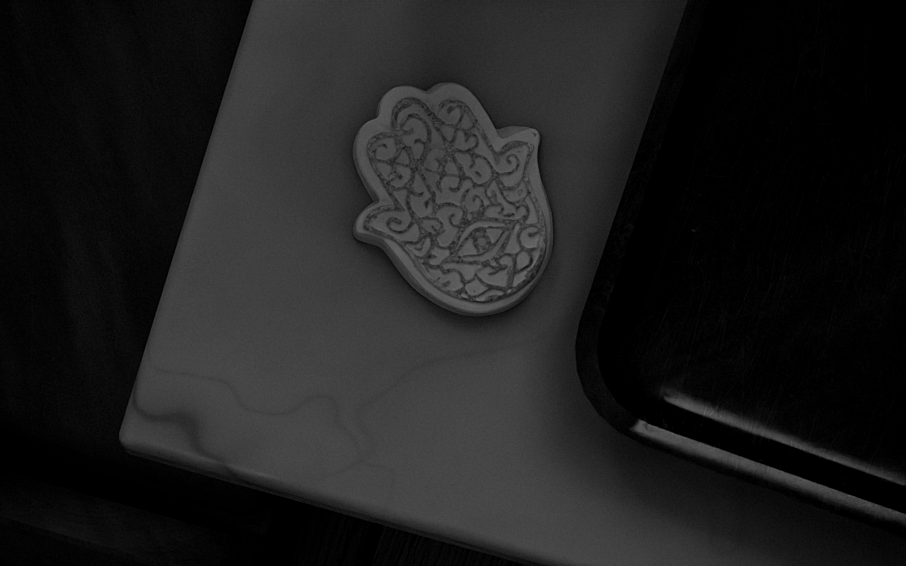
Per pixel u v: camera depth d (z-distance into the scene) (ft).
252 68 2.822
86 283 3.664
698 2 2.771
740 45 2.855
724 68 2.843
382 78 2.828
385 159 2.772
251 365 2.734
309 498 2.712
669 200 2.788
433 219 2.757
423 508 2.705
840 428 2.747
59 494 3.696
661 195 2.770
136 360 3.639
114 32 3.767
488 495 2.713
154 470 3.611
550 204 2.802
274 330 2.746
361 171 2.776
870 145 2.834
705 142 2.822
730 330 2.768
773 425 2.743
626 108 2.837
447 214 2.761
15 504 3.688
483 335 2.759
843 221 2.808
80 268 3.670
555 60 2.847
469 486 2.714
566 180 2.811
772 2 2.871
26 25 3.761
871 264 2.797
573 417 2.741
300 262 2.767
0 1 3.769
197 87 3.753
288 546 5.134
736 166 2.817
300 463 2.709
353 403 2.730
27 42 3.755
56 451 3.622
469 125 2.789
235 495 3.612
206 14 3.783
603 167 2.817
